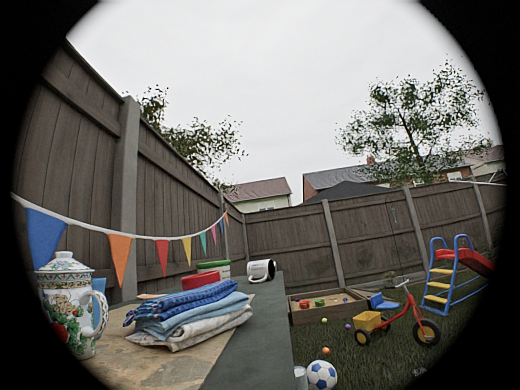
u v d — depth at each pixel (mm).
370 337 1975
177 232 1448
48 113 590
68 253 259
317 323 2665
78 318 227
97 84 843
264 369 200
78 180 704
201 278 510
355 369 1428
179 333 262
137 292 925
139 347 274
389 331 2005
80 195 705
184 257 1490
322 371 1261
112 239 702
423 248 3861
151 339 273
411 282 3631
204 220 2047
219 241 2453
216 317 305
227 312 318
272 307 443
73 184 679
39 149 553
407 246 3952
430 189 4183
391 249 3971
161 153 1389
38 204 534
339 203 4299
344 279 3922
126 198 896
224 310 318
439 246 3879
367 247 4029
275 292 600
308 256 4094
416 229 3967
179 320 267
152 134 1301
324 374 1244
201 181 2140
